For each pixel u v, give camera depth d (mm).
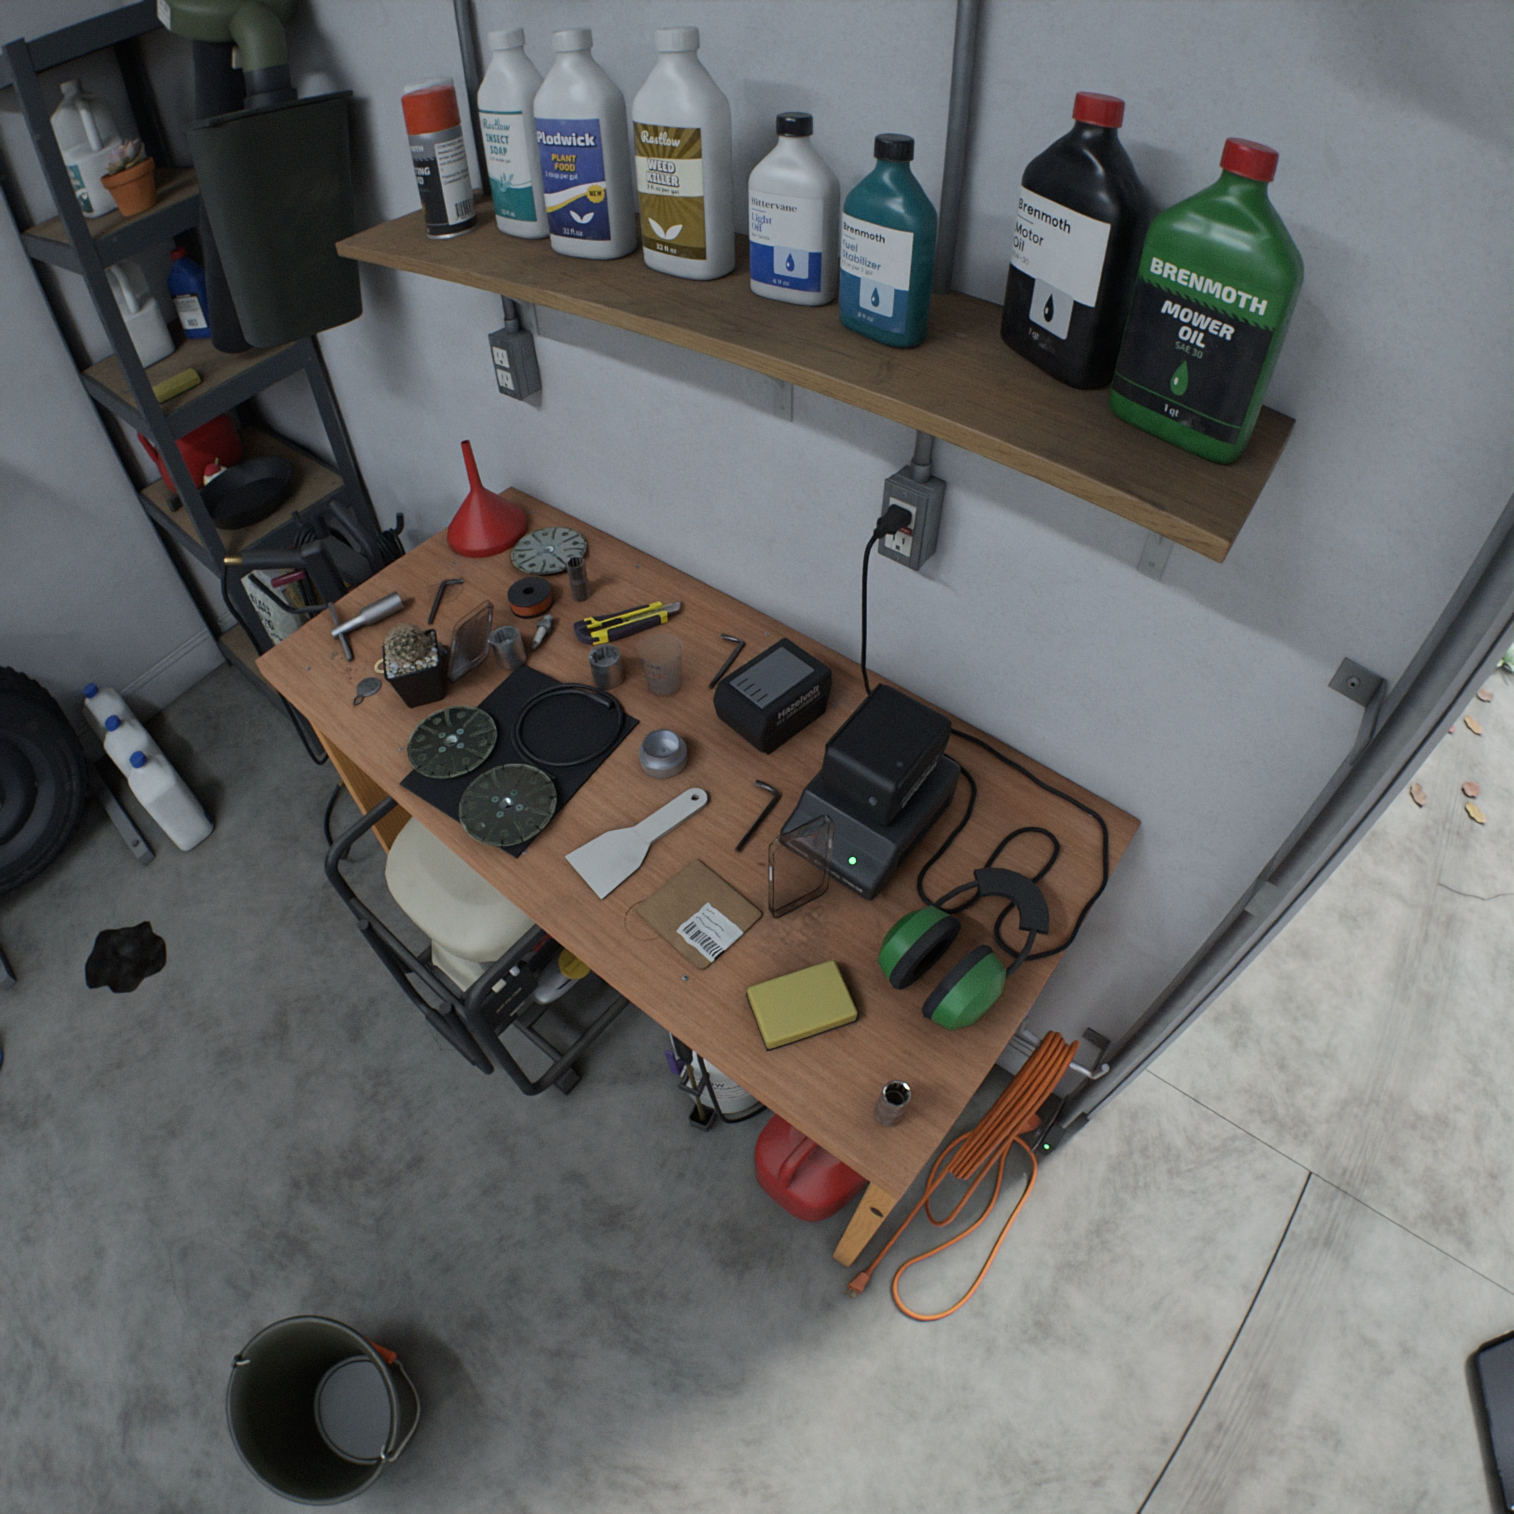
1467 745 2229
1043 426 608
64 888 1984
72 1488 1087
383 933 1473
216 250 1319
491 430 1470
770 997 905
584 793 1102
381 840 1677
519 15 831
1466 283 474
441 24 902
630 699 1202
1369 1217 1440
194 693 2432
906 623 1128
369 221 1288
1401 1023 1706
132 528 2063
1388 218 485
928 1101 851
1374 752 675
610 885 1013
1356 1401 1210
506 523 1408
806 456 1051
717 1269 1479
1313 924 1887
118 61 1354
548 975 1693
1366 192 484
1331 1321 1319
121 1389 1238
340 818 2133
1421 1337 1263
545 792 1085
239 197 1029
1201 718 907
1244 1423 1222
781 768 1123
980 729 1163
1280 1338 1315
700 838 1058
